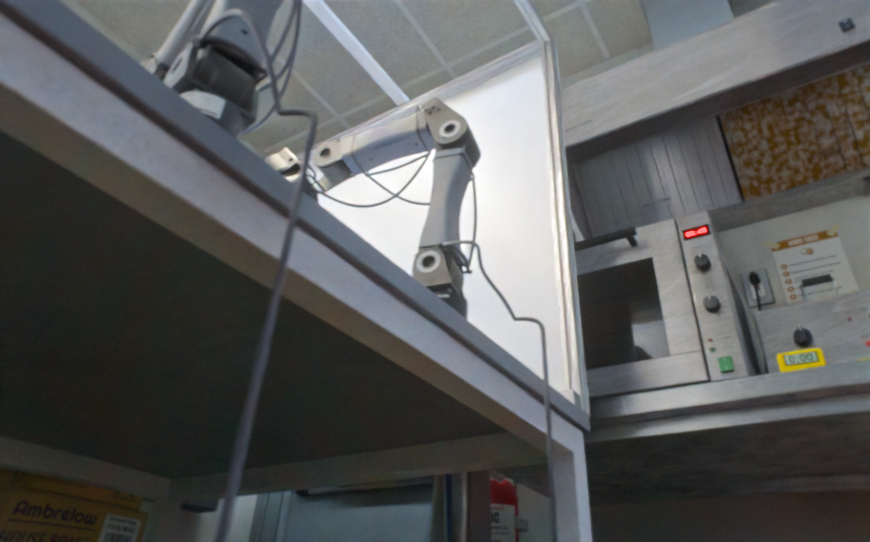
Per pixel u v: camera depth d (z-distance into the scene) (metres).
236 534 2.380
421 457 1.141
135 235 0.592
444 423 1.045
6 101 0.384
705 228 1.318
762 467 1.385
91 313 0.742
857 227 1.697
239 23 0.645
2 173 0.520
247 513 2.403
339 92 2.783
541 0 2.346
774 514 1.476
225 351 0.822
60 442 1.267
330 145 1.127
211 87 0.590
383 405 0.981
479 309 1.310
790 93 1.758
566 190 1.330
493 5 2.373
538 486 1.642
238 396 0.973
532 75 1.600
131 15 2.486
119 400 1.018
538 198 1.374
